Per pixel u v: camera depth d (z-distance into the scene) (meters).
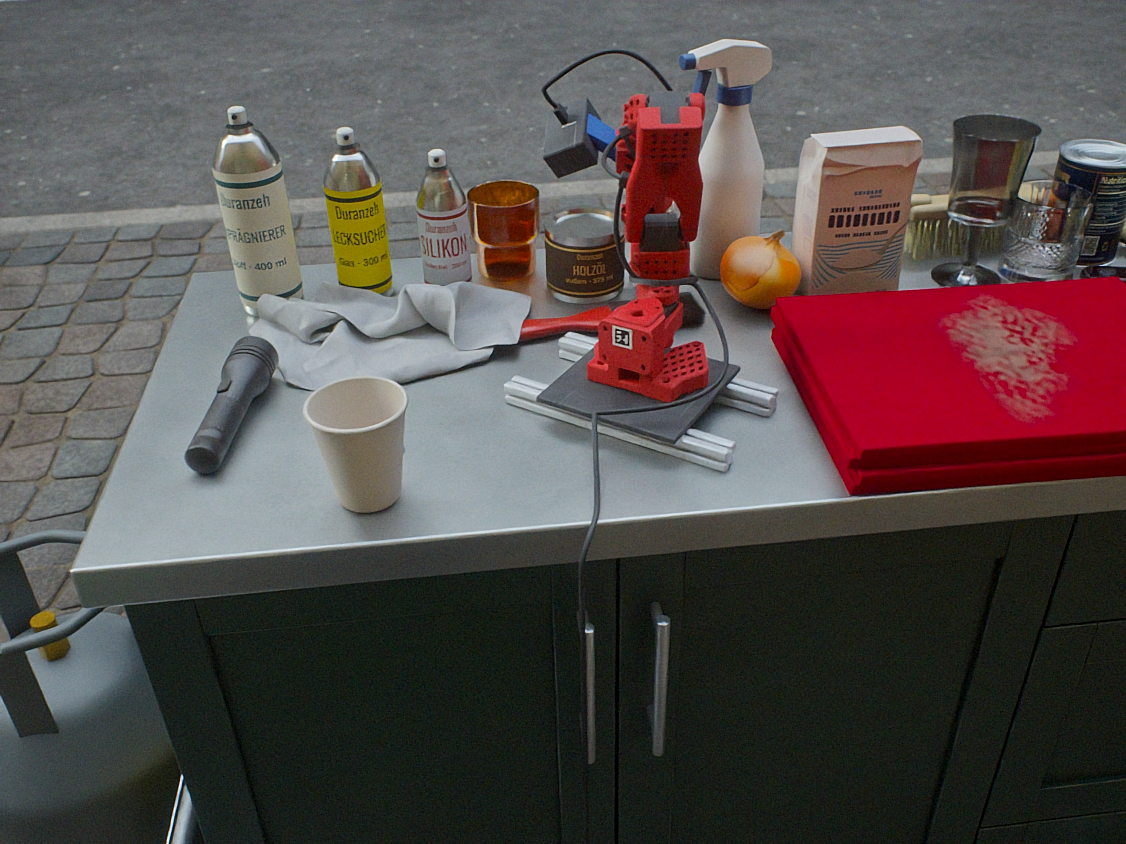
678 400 0.879
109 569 0.791
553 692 0.959
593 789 1.031
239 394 0.935
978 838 1.157
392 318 1.058
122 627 1.329
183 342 1.078
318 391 0.823
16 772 1.209
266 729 0.941
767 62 1.069
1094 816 1.161
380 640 0.899
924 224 1.192
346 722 0.949
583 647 0.855
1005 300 1.021
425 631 0.899
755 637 0.951
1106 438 0.836
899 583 0.935
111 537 0.819
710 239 1.145
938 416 0.856
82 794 1.218
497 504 0.844
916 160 1.041
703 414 0.947
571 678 0.942
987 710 1.037
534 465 0.887
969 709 1.033
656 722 0.926
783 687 0.993
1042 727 1.062
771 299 1.078
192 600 0.842
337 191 1.067
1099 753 1.109
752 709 1.005
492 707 0.960
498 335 1.046
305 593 0.852
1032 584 0.946
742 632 0.946
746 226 1.144
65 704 1.224
